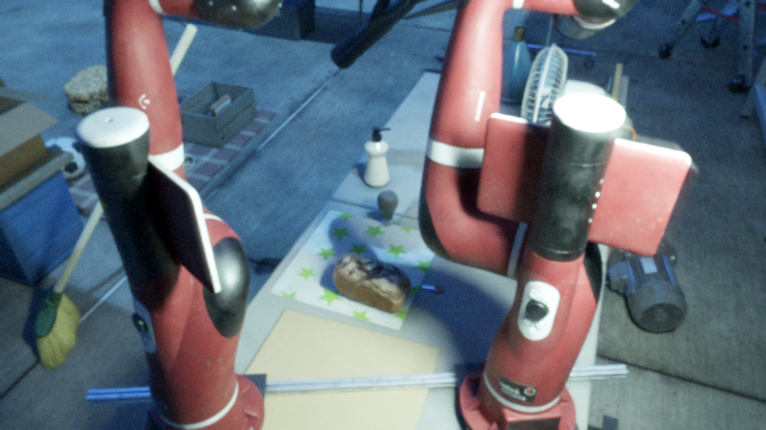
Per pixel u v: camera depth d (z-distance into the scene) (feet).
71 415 6.400
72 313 7.413
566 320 2.907
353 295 4.284
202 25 15.657
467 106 2.891
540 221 2.604
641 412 6.389
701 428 6.235
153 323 2.740
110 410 6.445
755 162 10.272
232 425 3.312
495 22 2.763
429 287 4.468
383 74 13.194
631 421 6.304
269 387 3.698
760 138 10.909
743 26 11.917
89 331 7.334
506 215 2.865
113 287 7.951
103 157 2.194
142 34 2.701
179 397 2.995
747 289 7.845
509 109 6.721
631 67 13.410
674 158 2.348
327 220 5.129
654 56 13.888
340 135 11.085
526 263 2.796
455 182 3.048
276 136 11.068
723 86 12.617
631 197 2.510
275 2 2.602
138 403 6.513
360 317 4.241
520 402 3.191
